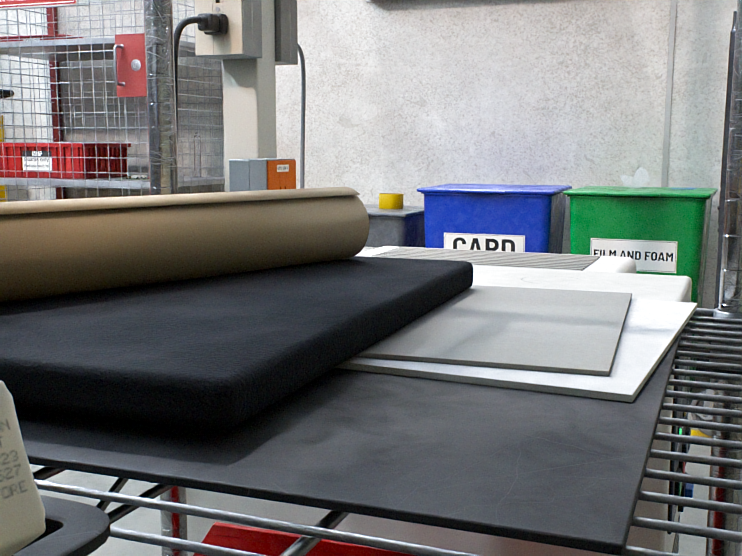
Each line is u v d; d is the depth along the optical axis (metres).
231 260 0.626
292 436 0.381
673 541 0.984
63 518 0.234
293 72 3.459
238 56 1.215
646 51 2.981
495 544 0.914
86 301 0.536
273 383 0.394
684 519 1.871
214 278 0.628
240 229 0.625
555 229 2.880
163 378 0.368
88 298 0.546
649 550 0.286
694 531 0.303
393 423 0.399
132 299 0.543
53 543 0.219
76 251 0.535
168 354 0.401
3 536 0.189
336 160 3.440
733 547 0.700
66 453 0.361
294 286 0.593
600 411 0.418
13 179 3.347
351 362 0.494
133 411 0.374
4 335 0.441
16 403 0.395
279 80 3.485
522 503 0.311
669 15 2.941
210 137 3.604
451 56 3.223
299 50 1.417
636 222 2.649
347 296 0.554
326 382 0.468
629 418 0.408
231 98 1.267
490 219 2.810
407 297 0.569
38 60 3.892
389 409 0.420
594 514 0.302
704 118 2.942
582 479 0.333
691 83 2.943
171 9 0.835
